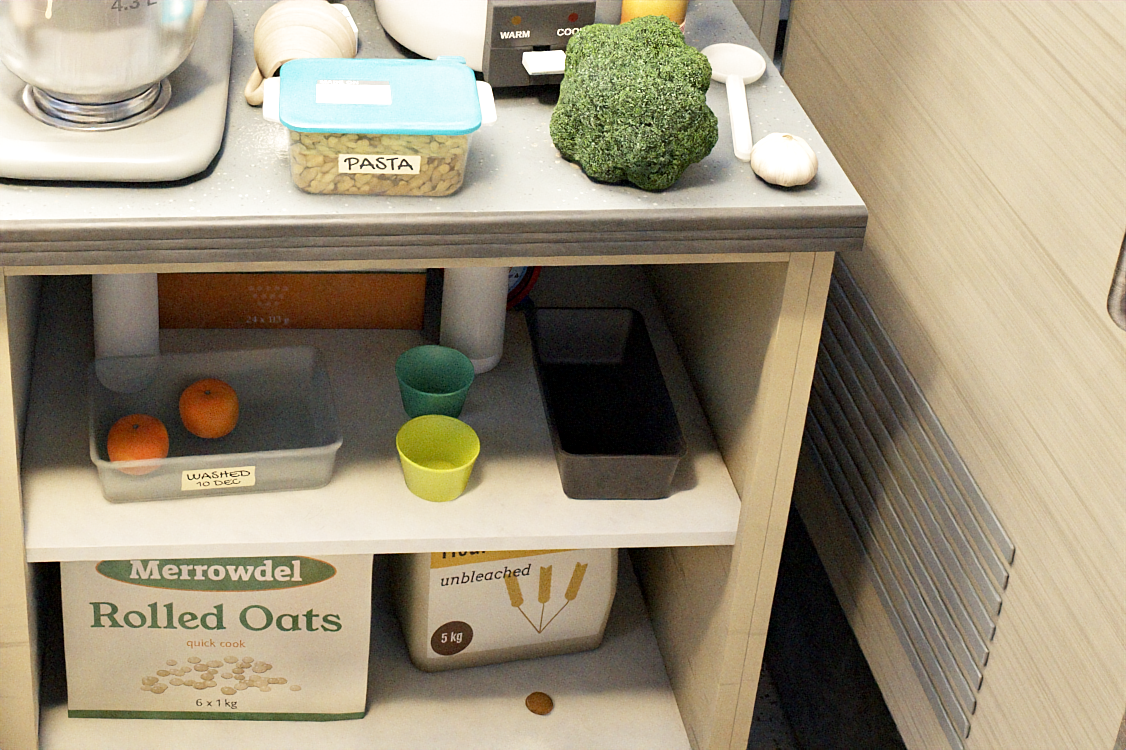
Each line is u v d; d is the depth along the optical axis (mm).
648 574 2085
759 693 2143
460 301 1857
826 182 1481
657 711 1957
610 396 1867
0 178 1480
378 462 1772
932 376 1669
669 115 1420
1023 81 1479
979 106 1563
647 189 1466
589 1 1559
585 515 1705
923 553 1685
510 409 1849
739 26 1746
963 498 1601
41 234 1416
